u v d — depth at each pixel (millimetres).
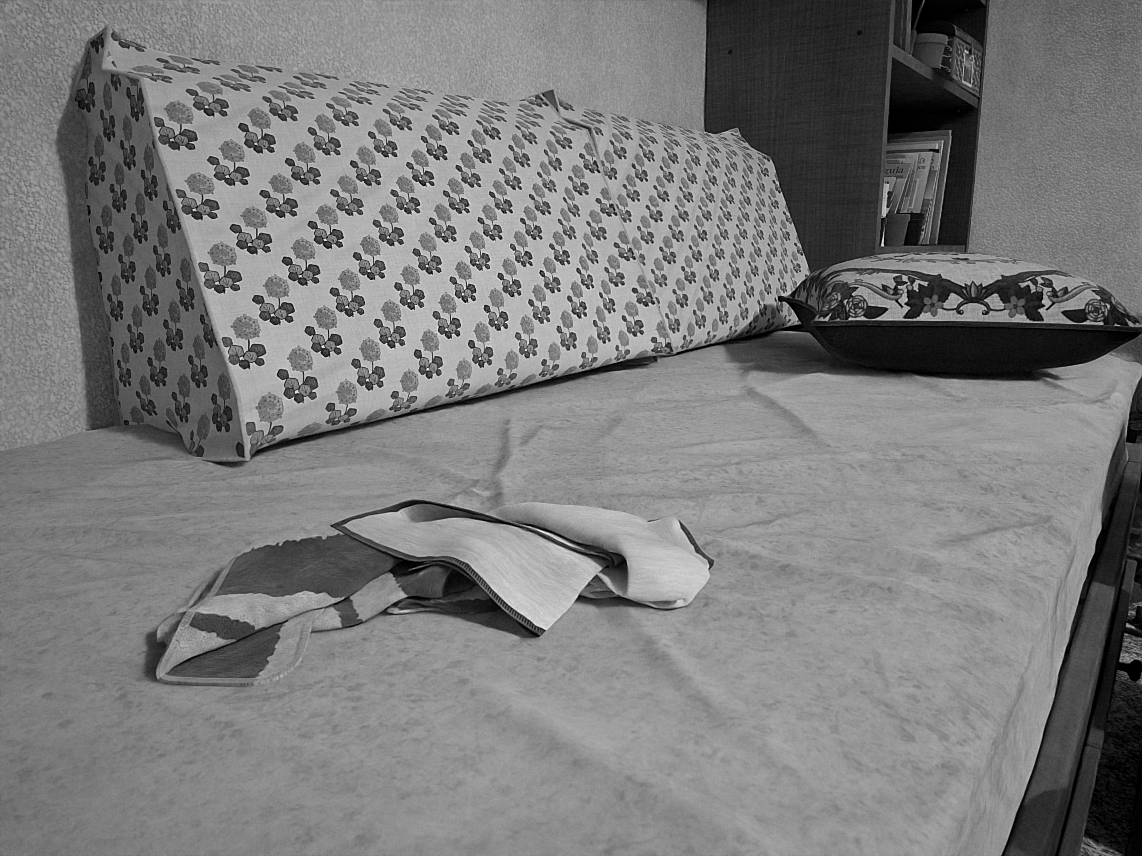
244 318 698
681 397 967
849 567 469
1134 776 1009
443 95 1047
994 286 1019
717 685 345
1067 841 715
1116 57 1920
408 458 689
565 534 455
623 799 274
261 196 746
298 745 305
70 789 278
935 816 273
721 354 1320
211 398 712
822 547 490
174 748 303
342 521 452
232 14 907
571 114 1231
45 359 810
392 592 402
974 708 335
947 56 1903
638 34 1529
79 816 265
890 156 2096
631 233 1211
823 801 274
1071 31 1971
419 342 825
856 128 1553
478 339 884
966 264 1066
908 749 305
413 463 681
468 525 451
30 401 804
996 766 376
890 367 1109
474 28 1201
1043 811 515
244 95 768
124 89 718
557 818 266
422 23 1124
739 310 1394
